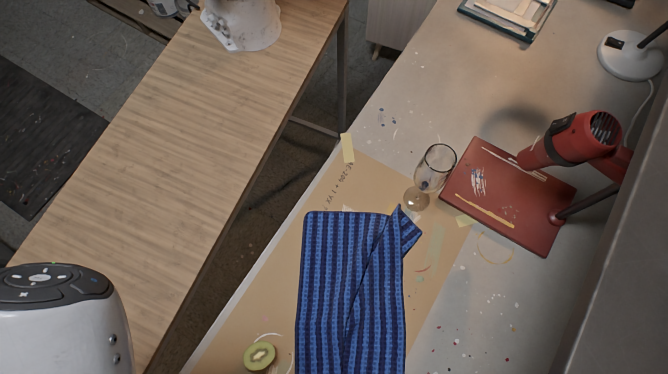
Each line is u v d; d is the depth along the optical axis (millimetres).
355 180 833
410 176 834
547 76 918
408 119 886
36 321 186
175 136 871
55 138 1918
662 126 308
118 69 2079
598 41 952
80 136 1918
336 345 691
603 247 284
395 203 811
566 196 789
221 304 1608
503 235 773
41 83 2053
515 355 698
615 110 878
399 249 755
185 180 830
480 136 864
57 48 2147
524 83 913
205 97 908
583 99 892
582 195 806
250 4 841
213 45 965
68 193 827
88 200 819
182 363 1529
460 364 695
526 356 696
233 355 711
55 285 208
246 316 736
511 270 753
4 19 2240
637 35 931
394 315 726
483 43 960
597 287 264
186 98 908
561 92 901
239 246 1698
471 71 930
